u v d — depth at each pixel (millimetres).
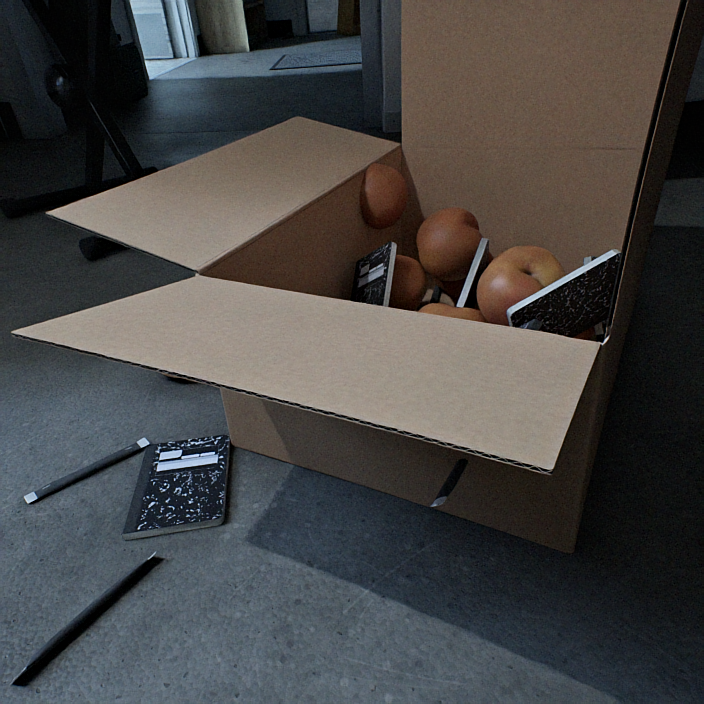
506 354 357
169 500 545
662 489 529
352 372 328
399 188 769
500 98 766
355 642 427
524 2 711
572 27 702
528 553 480
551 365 342
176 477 570
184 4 3672
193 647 435
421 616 440
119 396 708
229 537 513
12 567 510
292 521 522
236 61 3536
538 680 400
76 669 431
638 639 421
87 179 1367
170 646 437
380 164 783
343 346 365
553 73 729
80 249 1081
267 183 688
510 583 458
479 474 478
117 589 472
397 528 508
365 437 517
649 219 571
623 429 596
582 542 486
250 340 372
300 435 556
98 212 582
